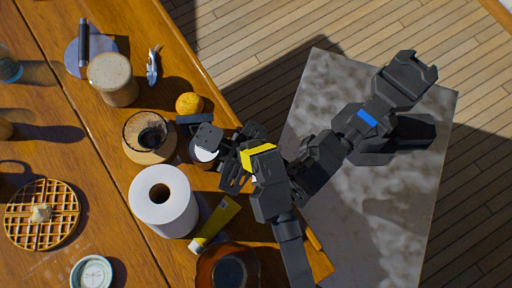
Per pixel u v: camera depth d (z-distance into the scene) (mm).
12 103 1198
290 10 2167
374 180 1283
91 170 1138
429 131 1279
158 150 1128
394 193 1271
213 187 1130
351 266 1201
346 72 1402
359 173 1289
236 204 1114
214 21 2140
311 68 1406
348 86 1386
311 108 1358
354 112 1266
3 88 1212
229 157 800
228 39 2107
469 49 2103
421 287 1738
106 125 1181
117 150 1158
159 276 1052
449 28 2141
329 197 1264
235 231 1093
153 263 1062
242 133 845
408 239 1227
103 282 1037
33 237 1068
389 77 904
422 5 2184
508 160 1919
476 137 1953
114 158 1150
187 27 2126
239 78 2037
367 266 1201
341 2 2186
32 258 1063
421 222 1244
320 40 2112
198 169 1146
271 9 2168
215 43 2099
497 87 2037
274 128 1955
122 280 1048
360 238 1226
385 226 1238
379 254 1212
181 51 1268
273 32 2124
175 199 884
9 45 1258
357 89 1382
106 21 1294
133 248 1073
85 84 1222
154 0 1302
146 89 1222
